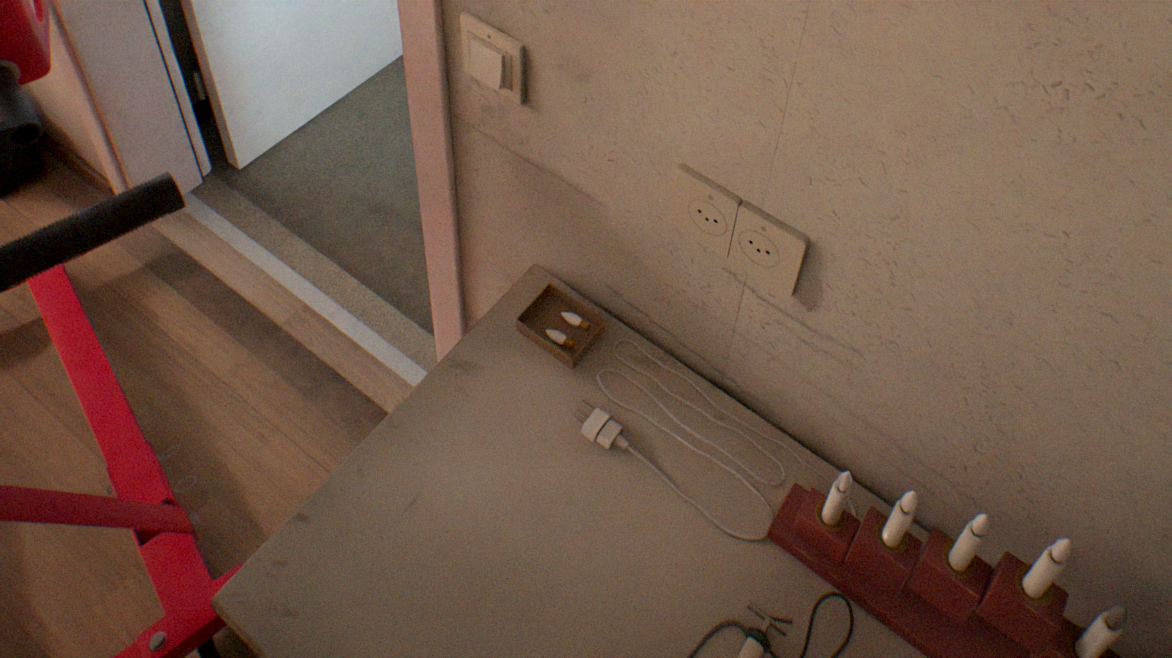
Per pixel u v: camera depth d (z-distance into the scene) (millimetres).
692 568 975
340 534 967
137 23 1901
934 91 748
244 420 1838
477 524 986
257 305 2014
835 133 830
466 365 1110
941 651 926
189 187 2200
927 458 986
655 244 1071
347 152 2334
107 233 854
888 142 801
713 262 1026
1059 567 794
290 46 2221
